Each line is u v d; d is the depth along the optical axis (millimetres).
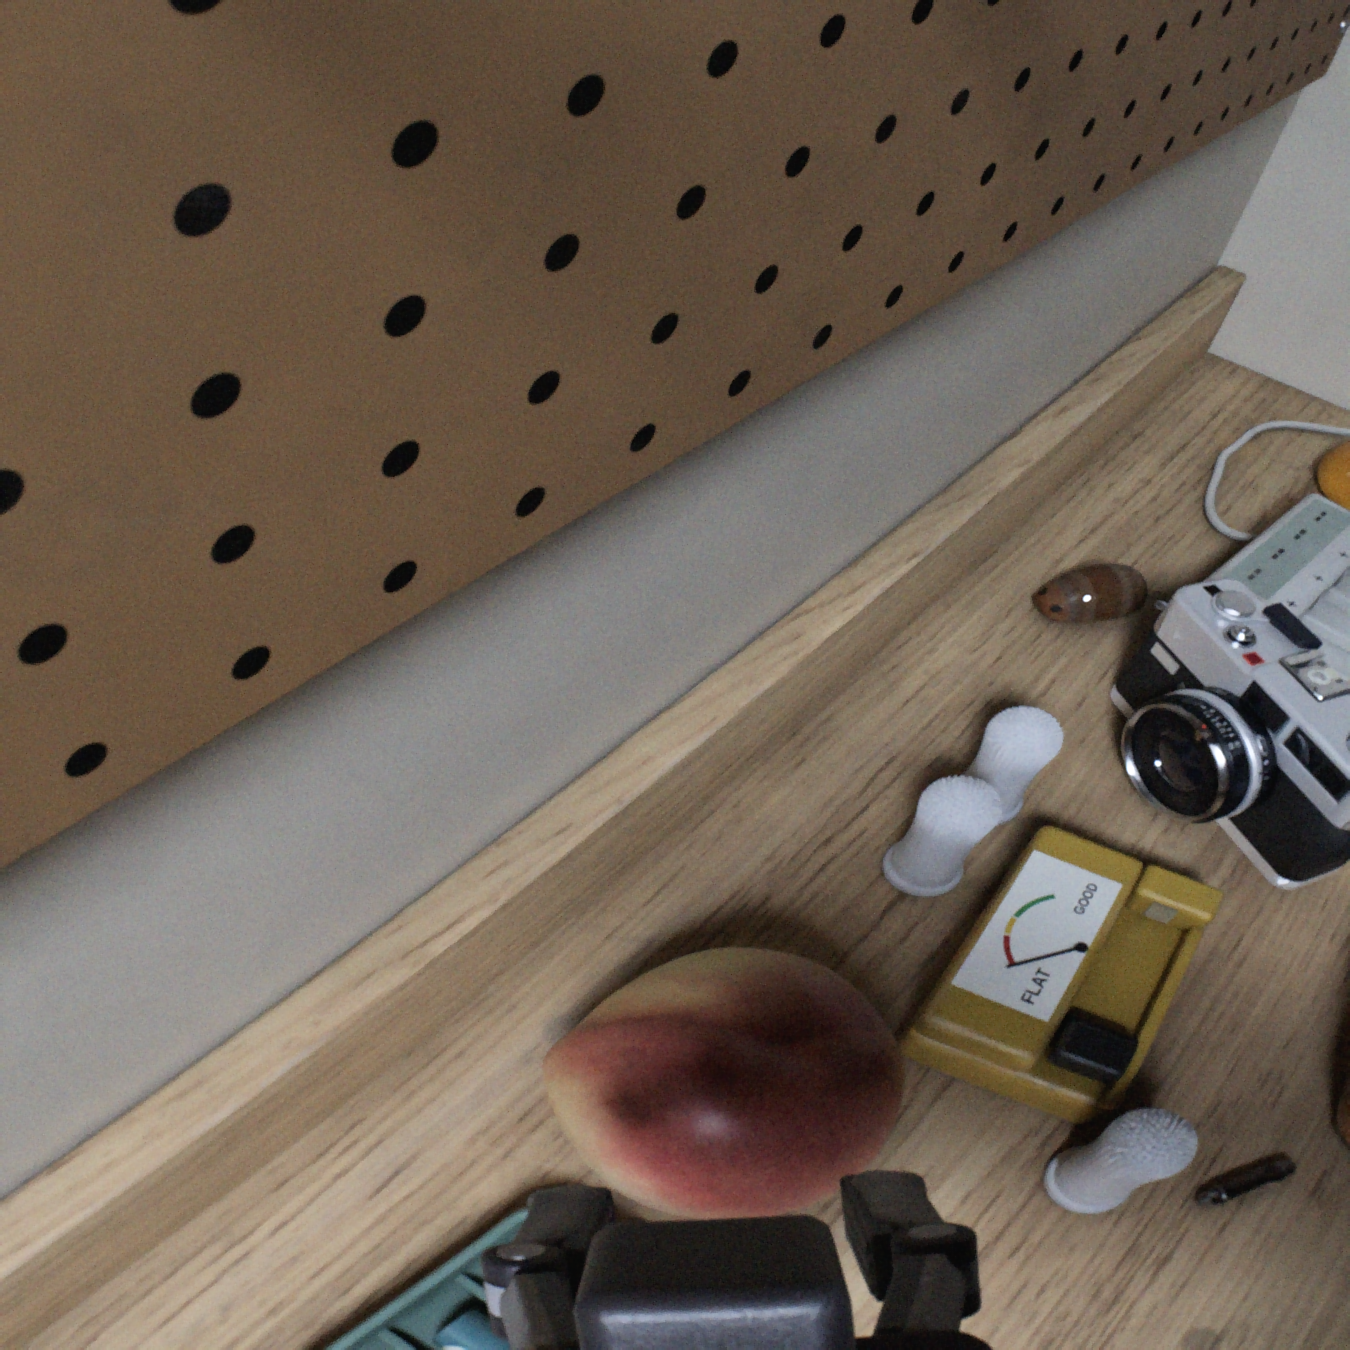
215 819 218
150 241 113
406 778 272
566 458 200
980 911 401
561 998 349
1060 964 352
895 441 416
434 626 246
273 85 114
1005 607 528
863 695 474
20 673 127
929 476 474
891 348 364
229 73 109
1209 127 414
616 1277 99
